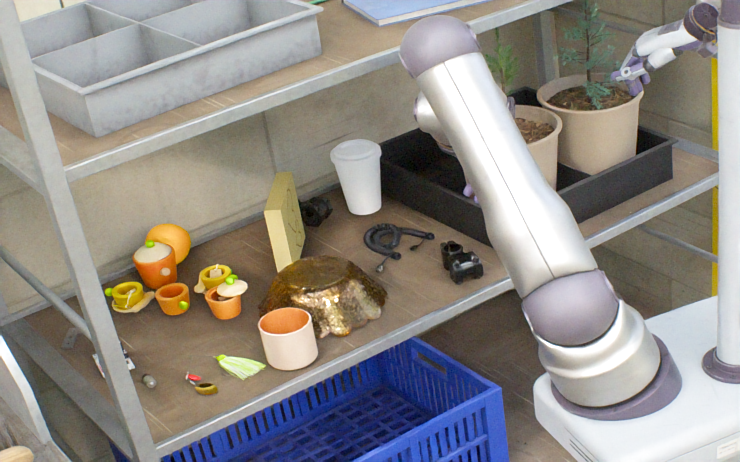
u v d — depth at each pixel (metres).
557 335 1.480
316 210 2.303
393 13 1.879
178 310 2.101
